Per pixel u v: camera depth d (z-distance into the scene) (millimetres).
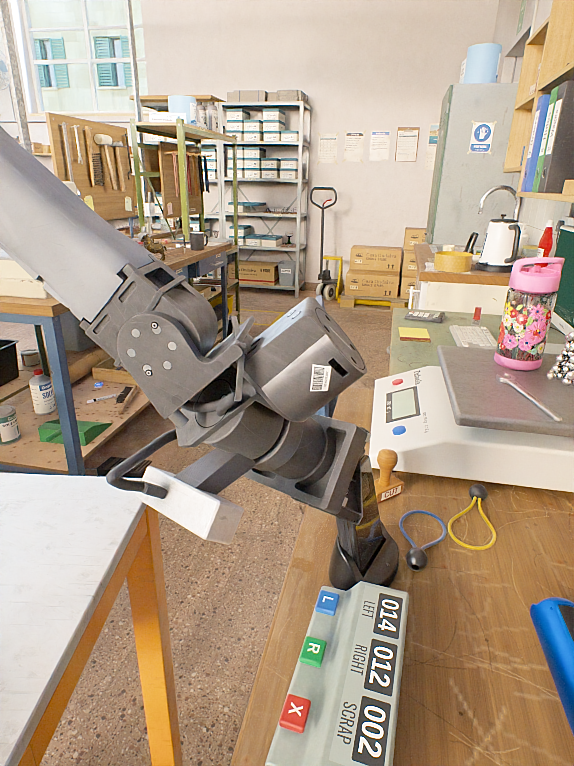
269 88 5333
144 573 628
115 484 314
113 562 487
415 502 630
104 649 1405
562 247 1648
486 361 811
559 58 1735
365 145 5343
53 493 583
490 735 366
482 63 2811
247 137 5178
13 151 308
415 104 5103
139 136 3252
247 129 5138
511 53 3959
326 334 309
